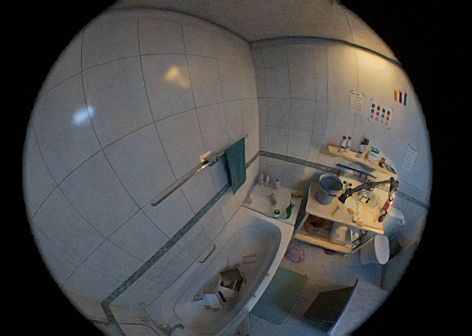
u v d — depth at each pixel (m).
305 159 1.198
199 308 0.737
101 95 0.214
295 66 0.713
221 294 0.813
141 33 0.185
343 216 0.775
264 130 1.324
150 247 0.542
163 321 0.374
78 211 0.211
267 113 1.183
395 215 0.393
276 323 0.516
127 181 0.404
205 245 1.045
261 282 0.720
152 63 0.315
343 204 0.877
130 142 0.381
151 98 0.390
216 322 0.577
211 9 0.242
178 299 0.703
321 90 0.711
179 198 0.675
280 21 0.330
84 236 0.219
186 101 0.538
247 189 1.522
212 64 0.566
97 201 0.291
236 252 1.347
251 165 1.425
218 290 0.914
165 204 0.599
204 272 1.018
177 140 0.572
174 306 0.621
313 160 1.139
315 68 0.615
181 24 0.279
